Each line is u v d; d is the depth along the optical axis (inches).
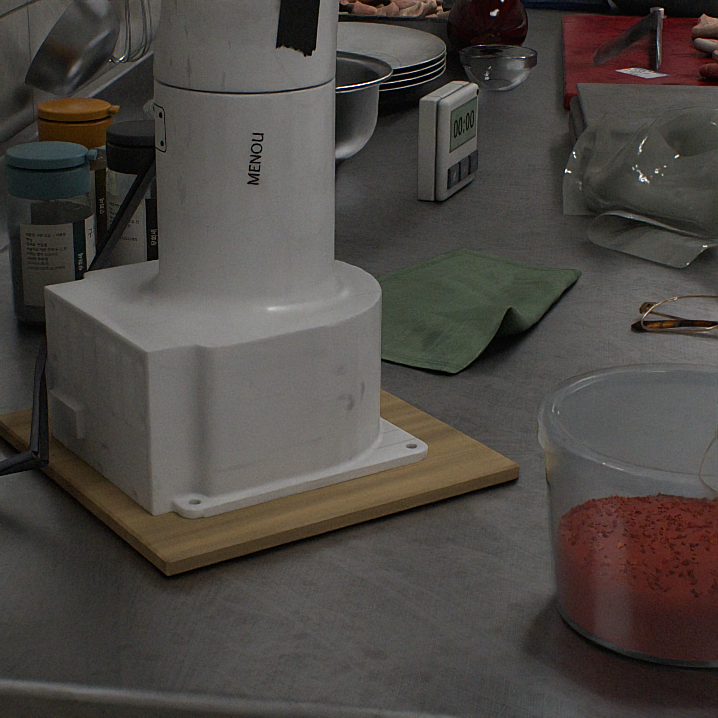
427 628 26.24
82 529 29.31
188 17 28.10
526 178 52.18
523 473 31.69
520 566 28.20
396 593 27.28
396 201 49.52
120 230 32.55
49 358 31.57
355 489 30.14
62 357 30.95
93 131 42.37
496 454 31.65
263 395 29.06
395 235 46.25
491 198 49.94
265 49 28.16
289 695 24.40
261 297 29.63
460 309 40.14
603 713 24.04
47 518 29.69
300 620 26.43
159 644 25.70
